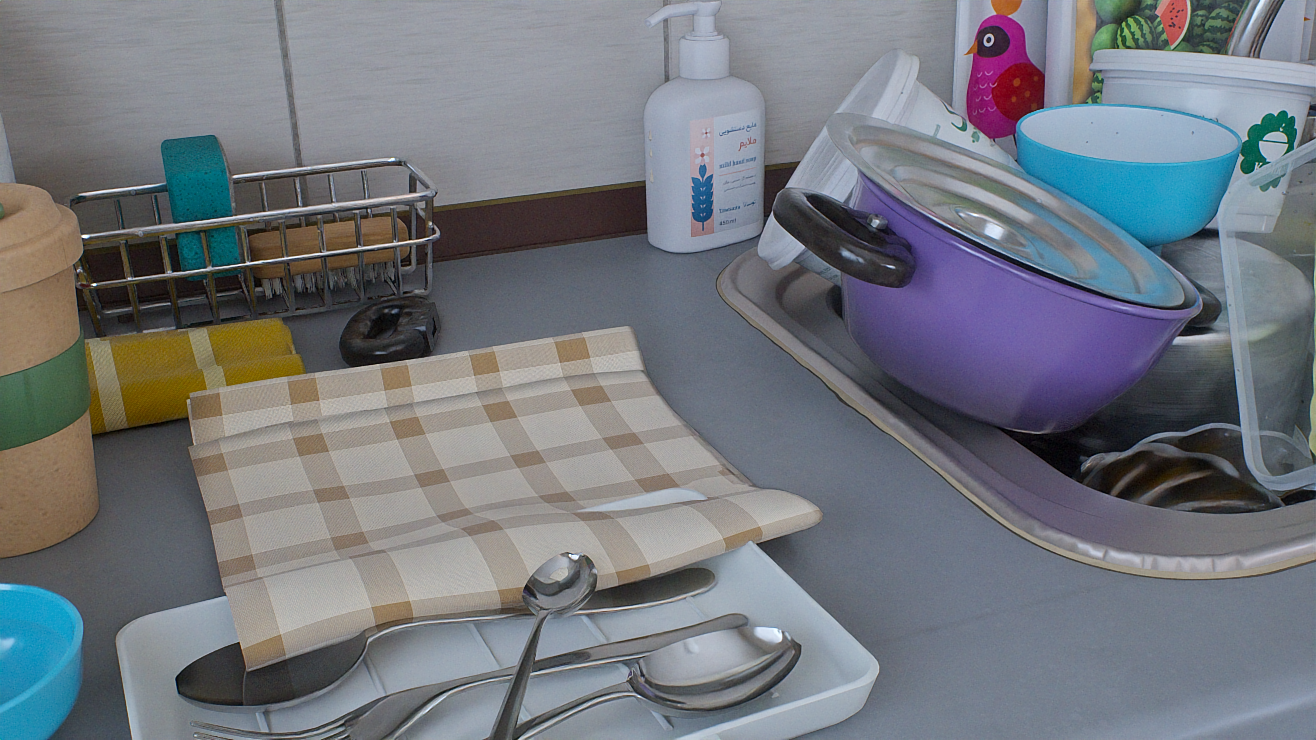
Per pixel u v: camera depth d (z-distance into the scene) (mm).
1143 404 747
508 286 858
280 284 810
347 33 854
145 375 709
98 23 801
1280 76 827
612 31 916
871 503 593
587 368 689
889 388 708
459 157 910
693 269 880
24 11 785
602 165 949
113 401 665
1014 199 740
